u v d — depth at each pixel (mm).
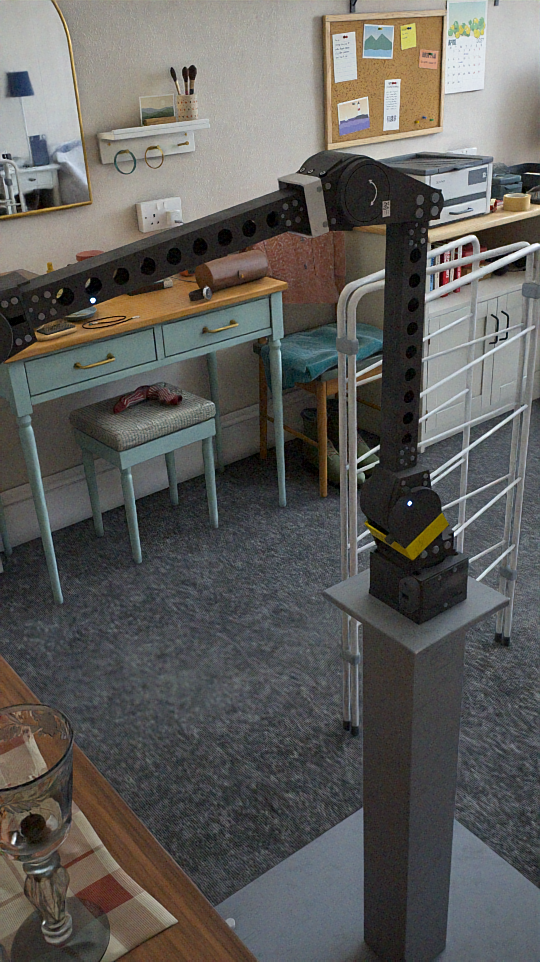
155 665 2222
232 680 2154
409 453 1042
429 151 3387
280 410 2767
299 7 2815
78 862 740
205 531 2811
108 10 2437
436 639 1079
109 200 2627
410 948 1406
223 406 3167
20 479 2750
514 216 3093
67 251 2597
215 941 670
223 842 1722
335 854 1667
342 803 1793
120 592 2525
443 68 3266
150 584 2554
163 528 2843
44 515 2355
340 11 2918
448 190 2943
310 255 2980
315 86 2955
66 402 2762
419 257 952
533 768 1849
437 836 1332
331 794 1816
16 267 2516
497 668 2141
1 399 2622
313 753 1922
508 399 3516
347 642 1866
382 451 1054
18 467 2732
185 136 2698
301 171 856
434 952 1464
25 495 2757
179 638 2316
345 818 1759
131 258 775
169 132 2561
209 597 2479
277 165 2965
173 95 2586
